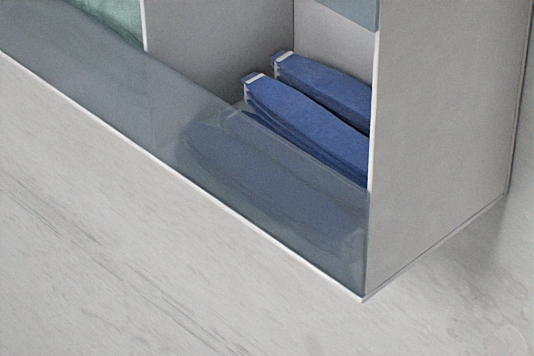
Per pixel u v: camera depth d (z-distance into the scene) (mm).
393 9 687
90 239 1364
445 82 758
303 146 874
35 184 1397
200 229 1194
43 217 1421
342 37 920
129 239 1302
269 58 950
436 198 814
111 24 917
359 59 918
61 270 1452
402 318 1035
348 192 766
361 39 907
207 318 1264
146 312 1351
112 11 912
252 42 928
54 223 1408
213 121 832
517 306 929
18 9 945
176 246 1241
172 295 1293
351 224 778
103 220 1323
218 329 1258
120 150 1231
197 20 877
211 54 903
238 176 841
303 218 811
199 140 854
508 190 880
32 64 969
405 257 822
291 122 872
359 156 847
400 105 735
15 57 983
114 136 1227
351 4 687
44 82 969
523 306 925
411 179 782
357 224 774
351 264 798
